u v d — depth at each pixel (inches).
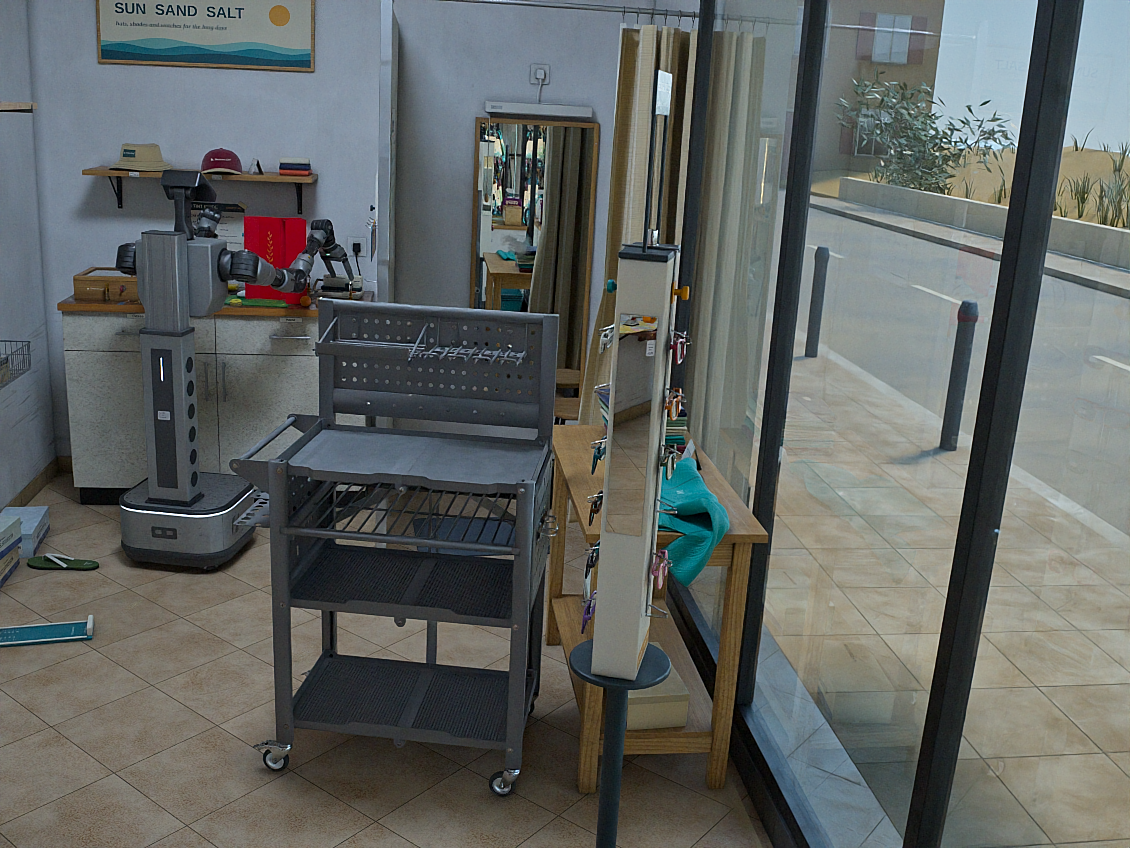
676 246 81.33
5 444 174.64
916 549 186.94
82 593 153.04
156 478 159.36
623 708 89.03
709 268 154.99
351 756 118.91
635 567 82.67
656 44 147.11
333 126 190.05
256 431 183.41
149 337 153.55
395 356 110.22
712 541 104.67
